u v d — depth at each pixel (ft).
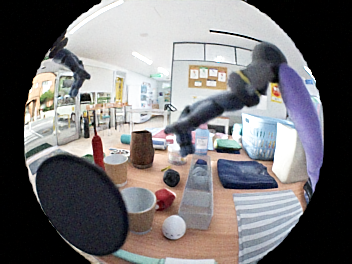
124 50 10.741
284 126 1.793
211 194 1.612
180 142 0.785
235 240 0.847
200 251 0.789
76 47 6.957
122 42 8.734
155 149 3.153
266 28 3.869
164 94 32.892
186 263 0.567
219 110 0.626
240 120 9.598
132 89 19.787
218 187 1.761
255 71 0.341
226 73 9.034
